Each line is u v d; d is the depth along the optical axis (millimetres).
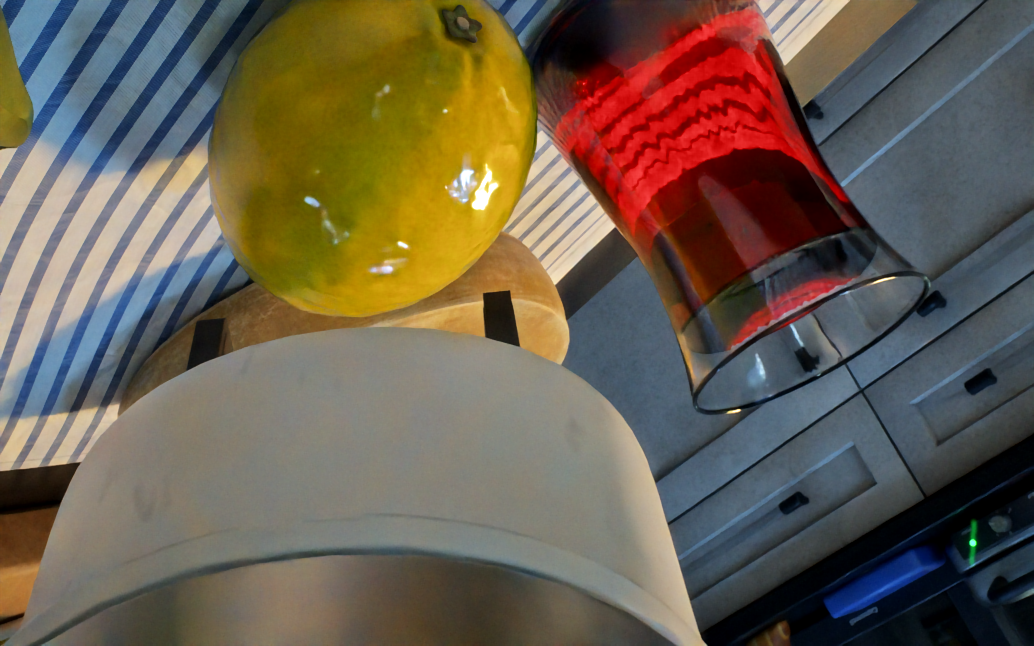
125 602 97
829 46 350
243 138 217
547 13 278
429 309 320
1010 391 1527
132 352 331
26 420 337
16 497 379
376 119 205
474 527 102
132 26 227
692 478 1857
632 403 1943
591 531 125
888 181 1634
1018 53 1513
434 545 99
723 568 1829
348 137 206
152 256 295
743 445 1792
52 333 306
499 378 141
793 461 1734
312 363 140
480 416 134
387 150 206
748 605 1801
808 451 1717
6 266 274
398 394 135
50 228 269
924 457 1599
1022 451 1489
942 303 1541
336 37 208
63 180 257
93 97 239
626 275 1947
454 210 216
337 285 227
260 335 312
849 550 1651
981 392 1552
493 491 124
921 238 1604
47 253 276
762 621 1748
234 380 141
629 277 1943
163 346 327
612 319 1969
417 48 206
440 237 219
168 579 98
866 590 1705
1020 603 1781
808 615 1934
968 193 1559
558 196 356
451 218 217
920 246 1605
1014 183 1519
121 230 281
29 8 214
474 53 210
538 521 122
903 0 345
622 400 1958
